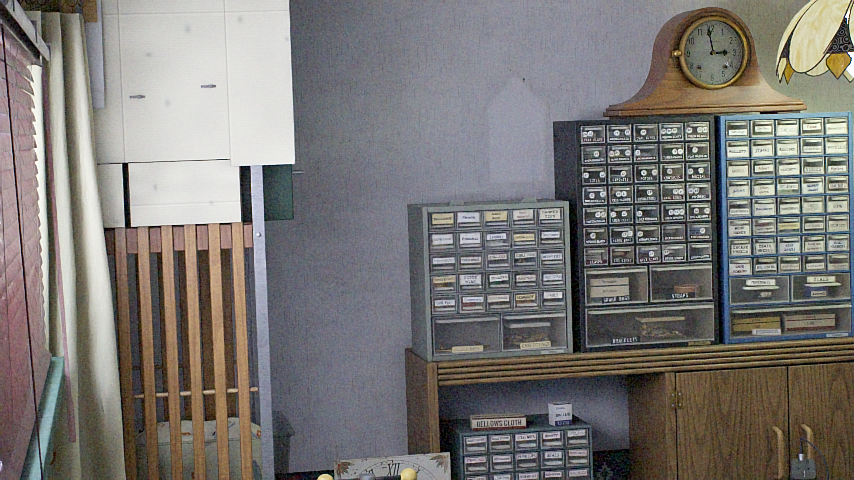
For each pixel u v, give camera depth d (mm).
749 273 3618
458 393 3797
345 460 3263
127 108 2926
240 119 2962
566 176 3610
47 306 2737
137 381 3660
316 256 3718
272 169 3030
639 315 3663
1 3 1707
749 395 3609
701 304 3684
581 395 3851
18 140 2150
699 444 3595
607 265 3559
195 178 2956
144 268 2956
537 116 3793
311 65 3691
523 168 3794
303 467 3740
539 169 3801
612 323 3751
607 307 3747
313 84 3694
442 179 3761
